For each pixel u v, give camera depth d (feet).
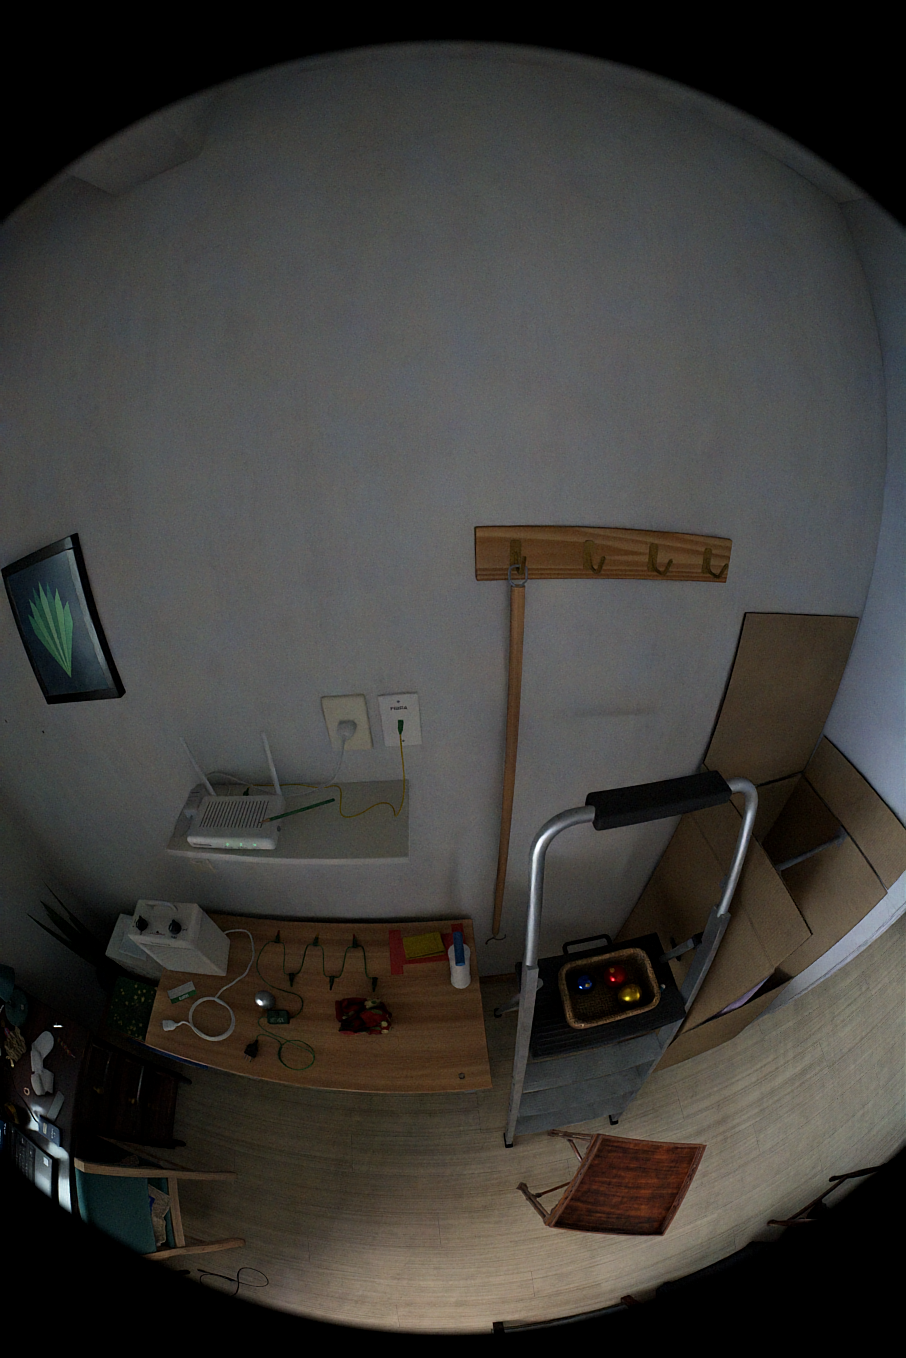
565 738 2.698
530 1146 2.663
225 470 1.696
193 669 2.242
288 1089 3.316
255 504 1.811
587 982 2.395
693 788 1.844
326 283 1.243
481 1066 2.357
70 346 1.038
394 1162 2.502
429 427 1.705
